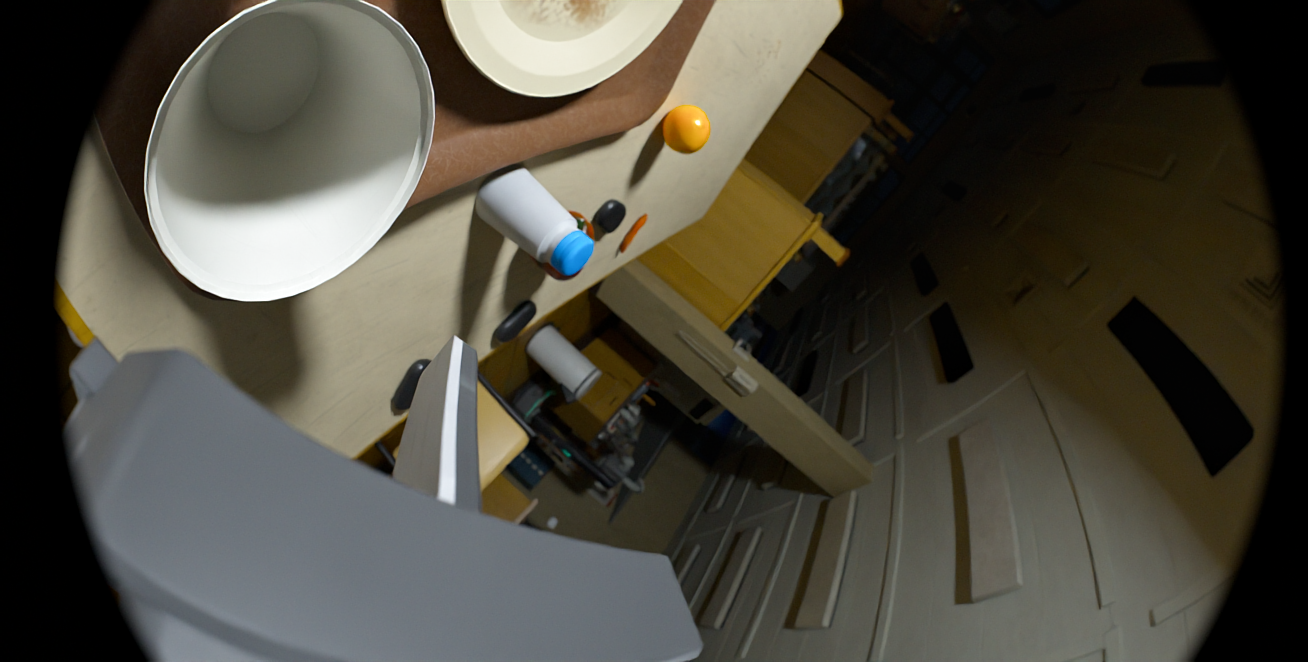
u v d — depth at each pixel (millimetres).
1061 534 854
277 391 172
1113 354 1028
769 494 4083
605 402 3736
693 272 2817
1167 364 582
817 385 5350
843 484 2786
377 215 96
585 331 4030
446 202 244
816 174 3572
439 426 61
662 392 4750
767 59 532
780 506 3608
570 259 273
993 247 2925
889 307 4752
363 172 94
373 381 292
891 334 4188
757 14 377
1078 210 1719
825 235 2266
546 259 288
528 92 204
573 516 5119
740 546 3463
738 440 6790
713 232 2569
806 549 2676
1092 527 699
